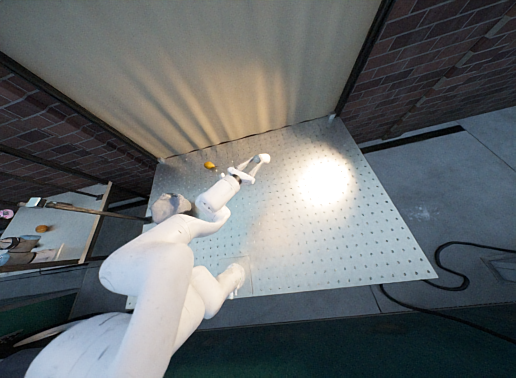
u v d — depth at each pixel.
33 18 0.447
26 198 1.647
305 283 0.619
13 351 0.942
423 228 1.212
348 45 0.632
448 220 1.198
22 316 1.275
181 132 0.948
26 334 1.182
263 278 0.660
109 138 1.065
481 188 1.241
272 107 0.868
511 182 1.214
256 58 0.629
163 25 0.500
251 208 0.819
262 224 0.767
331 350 0.805
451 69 0.973
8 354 0.927
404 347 0.746
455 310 0.958
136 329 0.143
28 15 0.440
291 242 0.699
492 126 1.436
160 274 0.172
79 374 0.133
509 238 1.075
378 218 0.662
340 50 0.644
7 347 1.019
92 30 0.485
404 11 0.669
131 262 0.179
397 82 1.008
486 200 1.199
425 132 1.560
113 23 0.481
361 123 1.350
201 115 0.853
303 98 0.841
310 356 0.788
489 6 0.700
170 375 0.819
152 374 0.147
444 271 1.076
